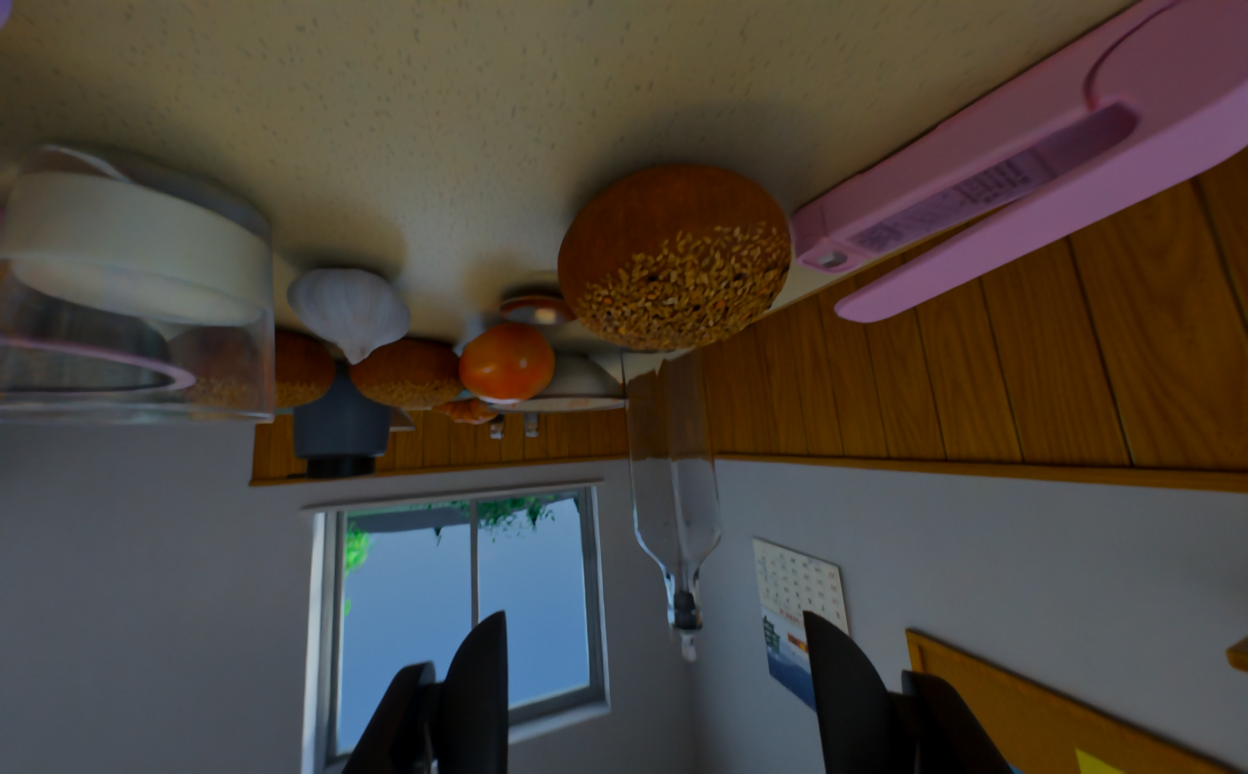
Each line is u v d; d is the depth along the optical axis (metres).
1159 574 0.419
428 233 0.149
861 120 0.105
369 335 0.171
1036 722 0.510
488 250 0.164
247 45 0.077
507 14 0.074
